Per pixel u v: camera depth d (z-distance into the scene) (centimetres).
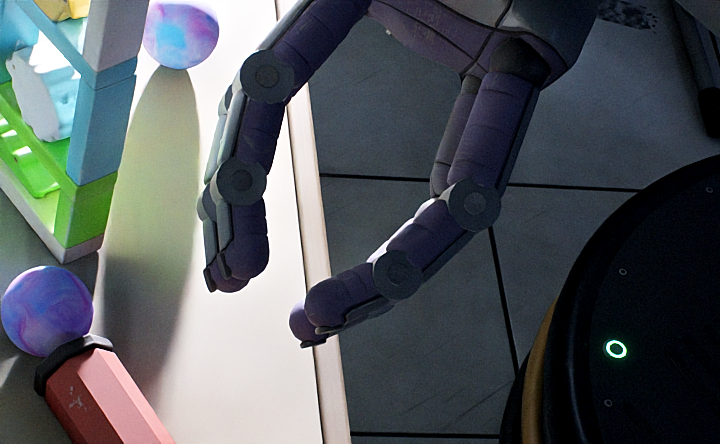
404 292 72.2
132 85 73.2
